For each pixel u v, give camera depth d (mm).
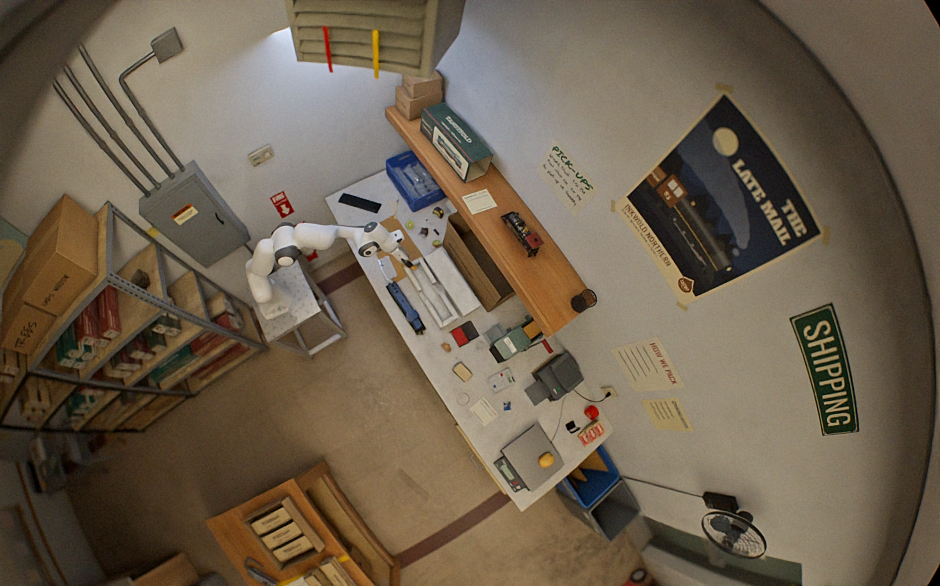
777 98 358
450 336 1803
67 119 349
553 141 1105
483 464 1614
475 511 2271
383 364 2548
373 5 521
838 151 273
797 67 265
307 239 1217
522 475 1560
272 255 1225
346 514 1934
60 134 354
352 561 1364
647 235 955
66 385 764
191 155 1004
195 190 1075
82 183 585
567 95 917
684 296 921
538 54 896
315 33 596
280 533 1252
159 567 1110
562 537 2275
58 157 400
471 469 2388
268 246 1195
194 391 2049
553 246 1434
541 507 2353
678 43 494
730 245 680
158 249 1183
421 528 2155
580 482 2165
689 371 1029
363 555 1837
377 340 2601
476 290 1847
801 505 547
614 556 2243
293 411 2287
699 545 1652
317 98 1249
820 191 362
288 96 1131
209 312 1781
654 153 769
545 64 903
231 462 2018
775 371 650
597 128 899
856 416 345
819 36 95
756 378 731
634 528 2364
